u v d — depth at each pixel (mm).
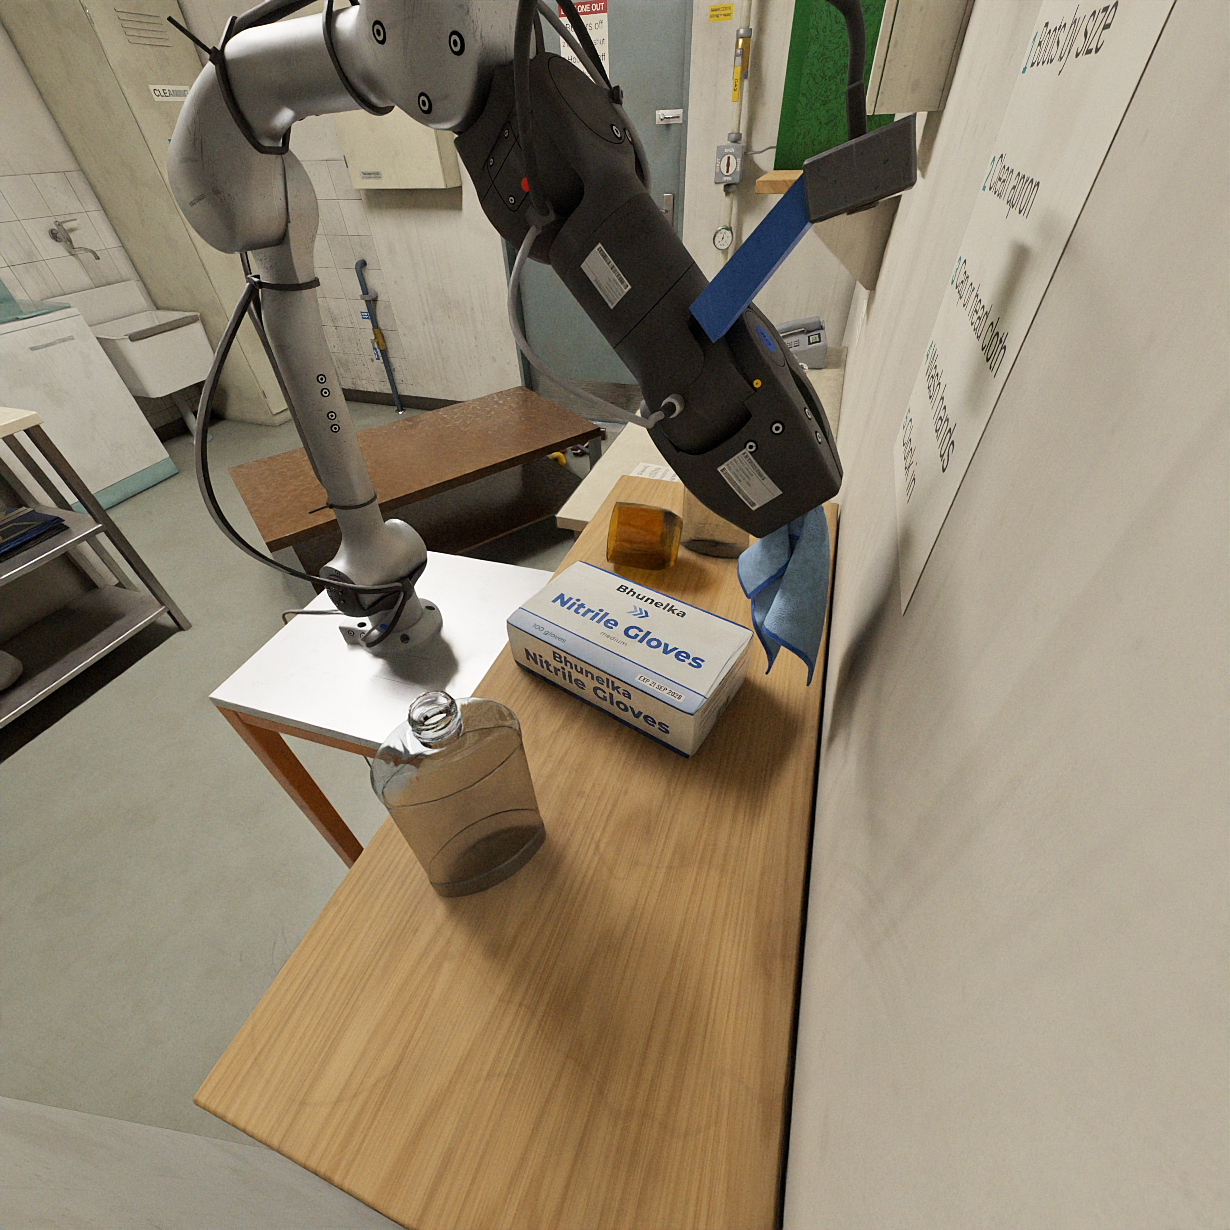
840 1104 234
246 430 3309
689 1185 296
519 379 3104
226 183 373
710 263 2435
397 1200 296
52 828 1430
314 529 1647
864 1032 222
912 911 197
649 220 294
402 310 3074
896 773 251
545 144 277
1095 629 123
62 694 1775
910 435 383
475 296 2884
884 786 266
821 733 516
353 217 2834
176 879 1318
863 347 1046
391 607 661
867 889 259
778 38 1938
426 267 2873
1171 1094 82
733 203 2273
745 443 323
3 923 1261
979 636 188
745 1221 286
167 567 2279
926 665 240
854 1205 196
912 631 274
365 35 283
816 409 340
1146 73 157
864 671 373
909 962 190
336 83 317
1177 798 91
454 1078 332
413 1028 351
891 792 252
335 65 308
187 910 1265
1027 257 220
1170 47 147
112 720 1688
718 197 2277
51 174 2571
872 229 1023
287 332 458
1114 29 184
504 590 774
